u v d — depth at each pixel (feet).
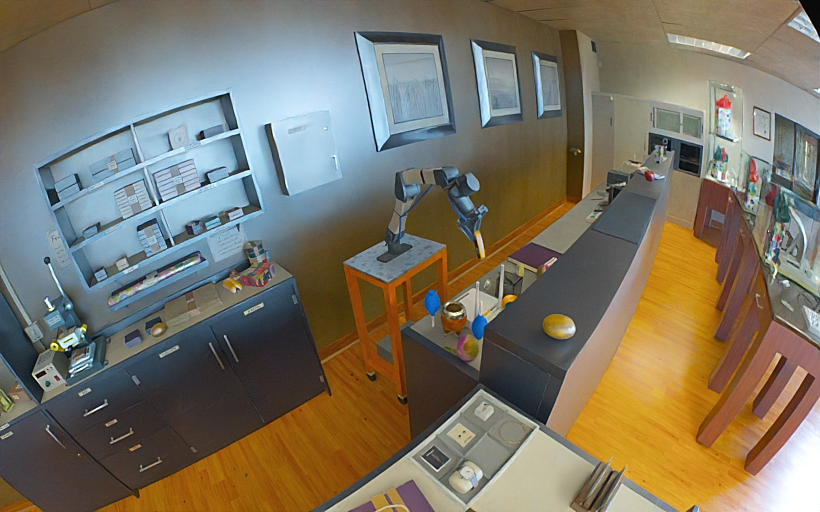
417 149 7.042
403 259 5.060
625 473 3.372
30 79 2.610
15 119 2.709
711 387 3.498
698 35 3.597
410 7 5.525
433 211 8.006
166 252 4.312
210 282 5.473
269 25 4.361
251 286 5.161
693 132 7.763
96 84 3.314
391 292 4.714
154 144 4.181
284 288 5.164
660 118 9.087
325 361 7.572
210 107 4.439
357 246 7.058
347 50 5.275
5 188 2.971
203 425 5.148
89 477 4.071
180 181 4.224
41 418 3.367
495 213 9.663
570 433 4.462
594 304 2.321
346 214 6.619
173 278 4.753
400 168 6.965
